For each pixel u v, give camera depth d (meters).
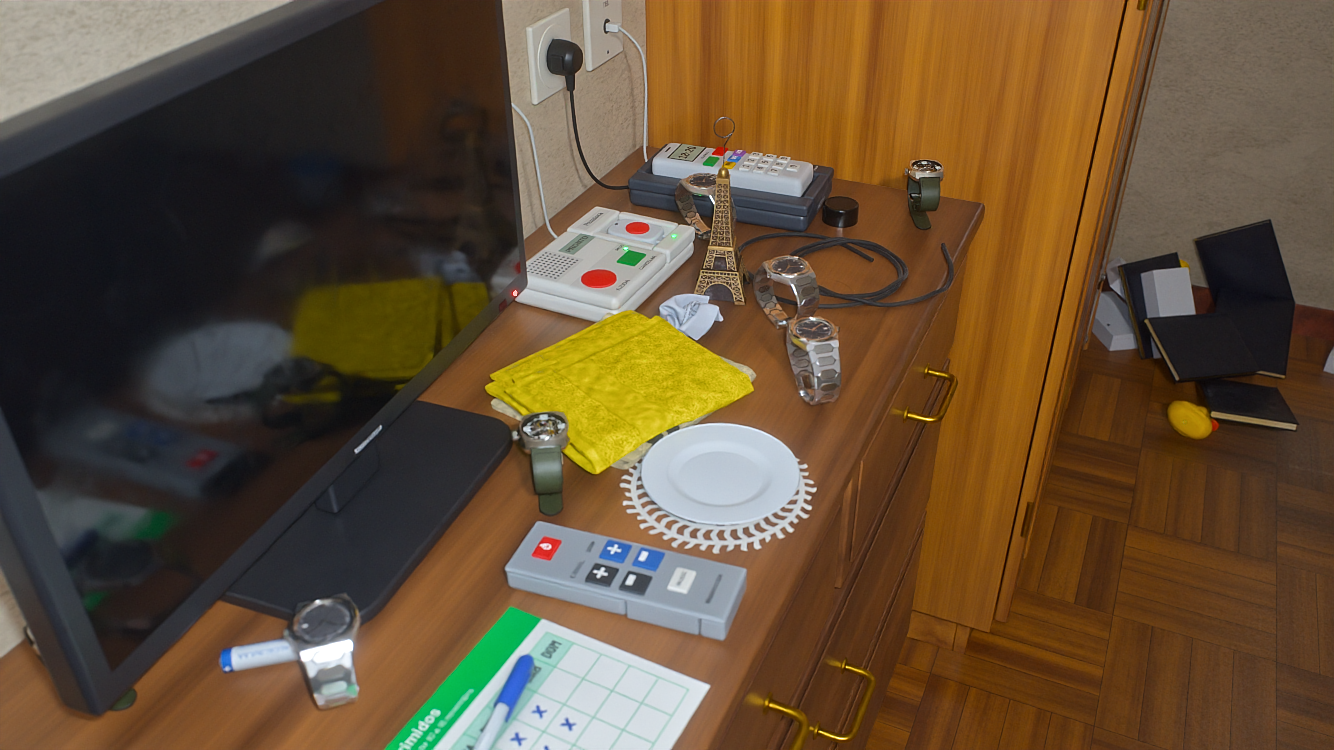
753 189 1.224
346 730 0.657
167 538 0.615
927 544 1.613
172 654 0.707
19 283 0.495
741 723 0.738
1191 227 2.491
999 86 1.235
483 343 1.017
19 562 0.533
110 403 0.558
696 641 0.714
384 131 0.736
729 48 1.345
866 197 1.279
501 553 0.783
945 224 1.219
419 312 0.821
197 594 0.648
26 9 0.639
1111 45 1.166
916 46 1.251
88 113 0.514
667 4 1.350
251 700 0.676
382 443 0.871
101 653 0.585
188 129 0.572
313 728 0.658
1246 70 2.284
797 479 0.824
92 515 0.561
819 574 0.872
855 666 1.088
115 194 0.536
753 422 0.913
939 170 1.187
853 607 1.069
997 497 1.519
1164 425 2.218
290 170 0.654
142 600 0.606
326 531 0.786
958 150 1.292
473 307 0.898
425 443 0.871
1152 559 1.897
